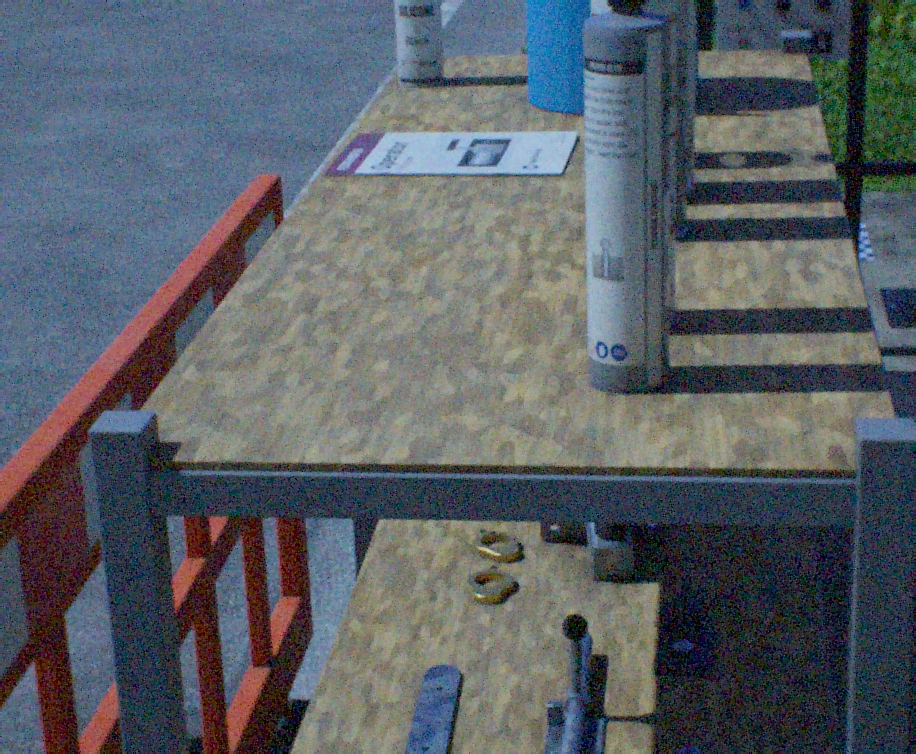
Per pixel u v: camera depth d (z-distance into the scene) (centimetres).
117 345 253.1
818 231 147.4
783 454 106.8
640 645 176.1
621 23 109.3
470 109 192.9
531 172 167.0
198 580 284.4
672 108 122.5
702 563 191.5
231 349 127.1
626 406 114.5
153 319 262.8
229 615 399.1
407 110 193.7
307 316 133.0
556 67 188.4
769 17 443.9
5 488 209.7
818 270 138.2
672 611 178.7
